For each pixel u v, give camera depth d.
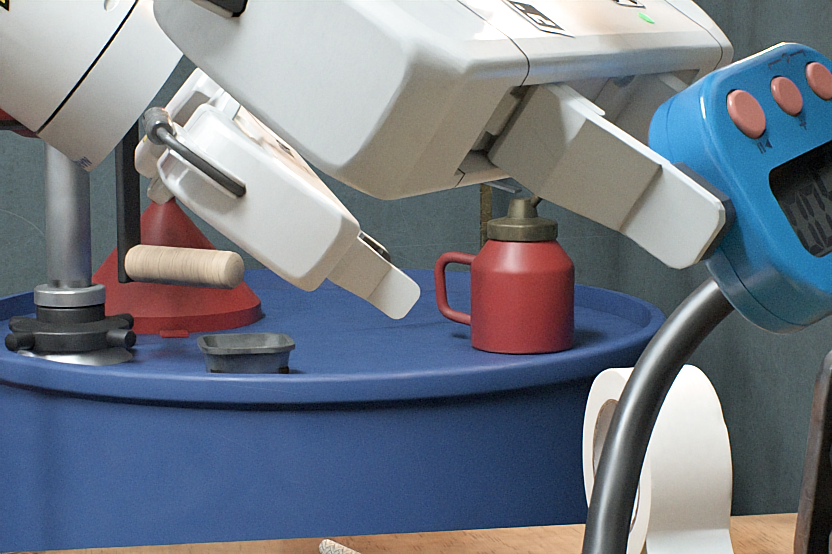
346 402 1.466
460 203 2.073
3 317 1.831
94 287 1.633
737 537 1.047
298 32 0.433
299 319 1.828
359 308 1.888
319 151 0.433
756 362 1.722
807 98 0.511
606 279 2.108
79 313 1.619
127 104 0.890
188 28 0.448
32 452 1.550
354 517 1.484
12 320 1.675
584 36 0.496
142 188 2.018
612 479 0.802
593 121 0.467
